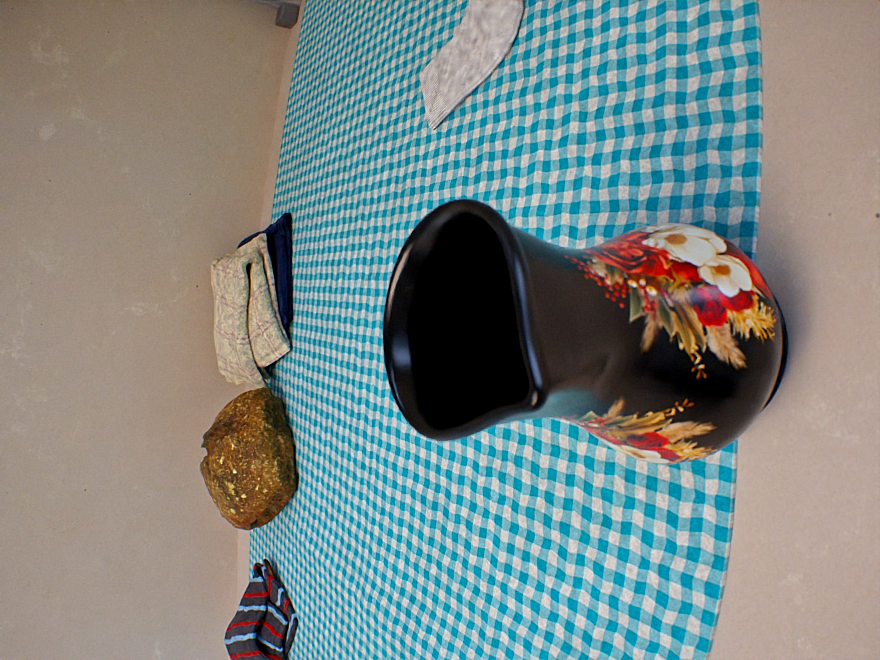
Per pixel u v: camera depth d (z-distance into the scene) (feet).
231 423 2.159
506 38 1.273
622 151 1.018
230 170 2.673
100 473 2.437
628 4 1.006
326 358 1.996
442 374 0.664
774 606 0.728
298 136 2.416
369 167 1.828
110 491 2.466
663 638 0.865
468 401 0.641
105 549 2.456
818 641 0.661
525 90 1.244
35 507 2.264
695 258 0.656
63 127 2.215
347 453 1.818
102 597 2.447
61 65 2.165
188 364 2.645
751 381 0.635
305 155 2.321
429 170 1.539
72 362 2.342
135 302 2.485
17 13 2.014
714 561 0.812
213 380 2.718
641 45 0.983
